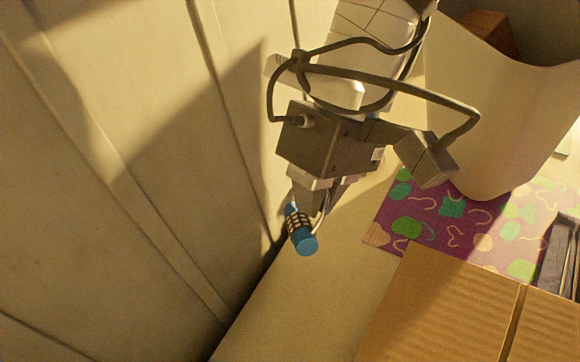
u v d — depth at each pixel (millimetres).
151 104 315
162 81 317
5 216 227
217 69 368
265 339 535
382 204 646
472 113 260
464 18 534
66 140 254
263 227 588
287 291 576
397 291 414
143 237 361
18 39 194
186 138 370
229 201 478
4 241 231
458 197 636
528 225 586
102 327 345
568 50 500
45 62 215
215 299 521
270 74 305
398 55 307
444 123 566
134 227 346
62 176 260
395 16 288
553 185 625
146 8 273
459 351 365
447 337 376
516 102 407
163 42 301
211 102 384
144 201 341
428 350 371
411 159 294
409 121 759
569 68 371
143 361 421
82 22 231
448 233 598
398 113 776
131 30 269
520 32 571
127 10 259
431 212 625
